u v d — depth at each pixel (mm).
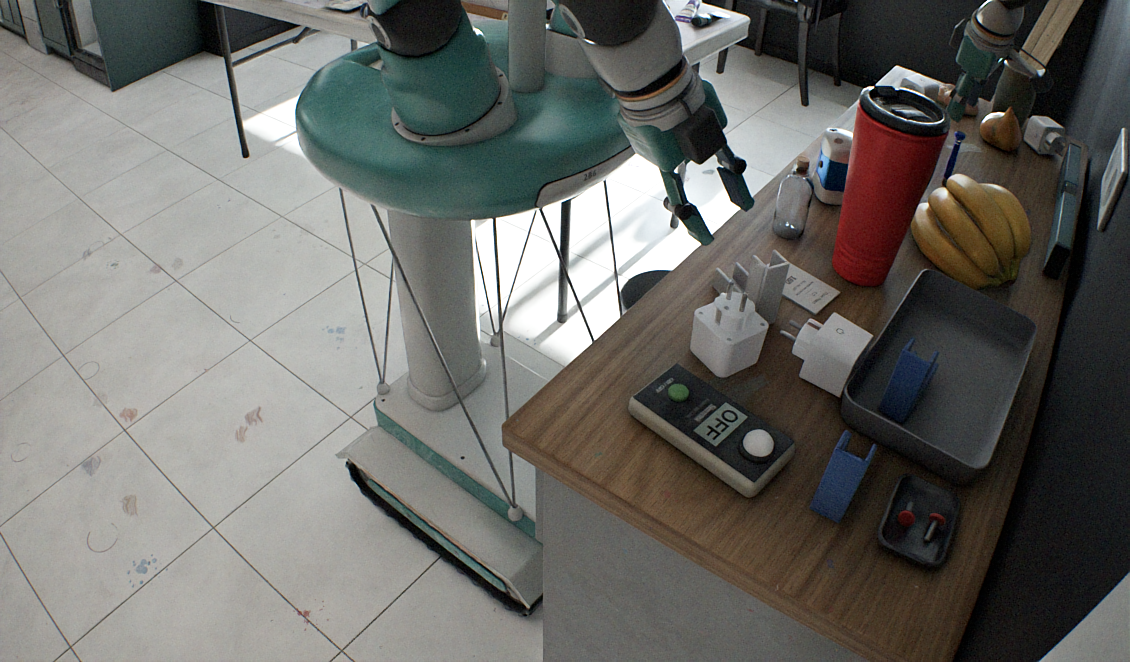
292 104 3138
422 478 1522
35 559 1434
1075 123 1955
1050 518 469
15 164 2797
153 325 2047
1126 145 766
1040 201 1021
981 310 783
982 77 892
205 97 3223
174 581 1452
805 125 3160
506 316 2140
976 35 859
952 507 597
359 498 1661
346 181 952
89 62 3394
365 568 1529
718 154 652
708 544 577
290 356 1983
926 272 803
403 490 1497
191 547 1521
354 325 2086
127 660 1298
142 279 2204
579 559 730
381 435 1599
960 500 611
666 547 626
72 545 1479
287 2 2020
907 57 3327
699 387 671
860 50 3460
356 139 935
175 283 2195
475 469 1467
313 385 1909
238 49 3660
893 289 829
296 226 2434
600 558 704
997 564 570
